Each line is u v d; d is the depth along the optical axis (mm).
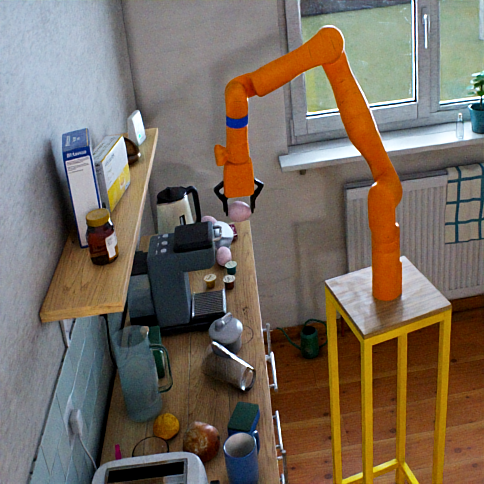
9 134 1281
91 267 1496
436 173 3216
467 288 3425
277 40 3001
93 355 1764
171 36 2968
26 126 1395
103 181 1701
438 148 3092
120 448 1684
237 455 1562
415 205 3233
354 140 1915
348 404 3081
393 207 1908
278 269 3433
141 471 1346
